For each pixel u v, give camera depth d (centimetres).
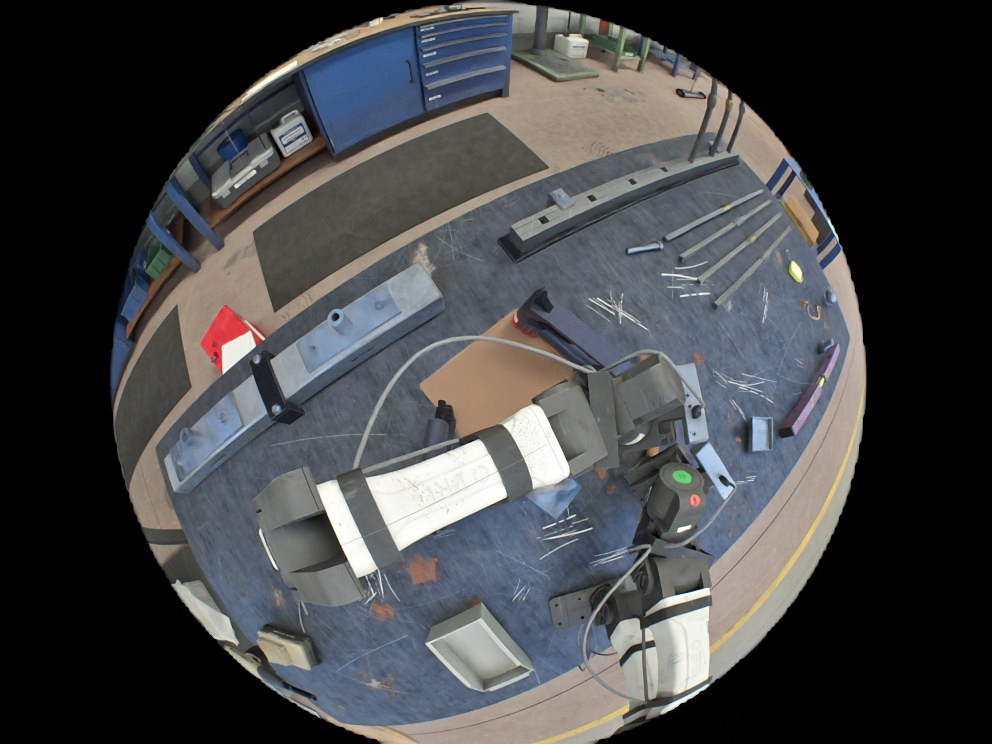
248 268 153.6
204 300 150.5
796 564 118.3
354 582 19.0
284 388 55.1
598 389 32.5
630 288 65.5
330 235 155.7
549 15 149.5
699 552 32.6
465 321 63.8
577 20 158.3
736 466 58.1
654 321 64.1
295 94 145.9
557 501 55.0
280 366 55.9
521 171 163.5
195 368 142.3
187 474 50.6
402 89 138.8
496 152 166.7
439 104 162.7
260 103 125.1
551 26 170.9
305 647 46.7
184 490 53.3
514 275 65.7
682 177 70.6
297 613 51.8
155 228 96.7
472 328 63.5
